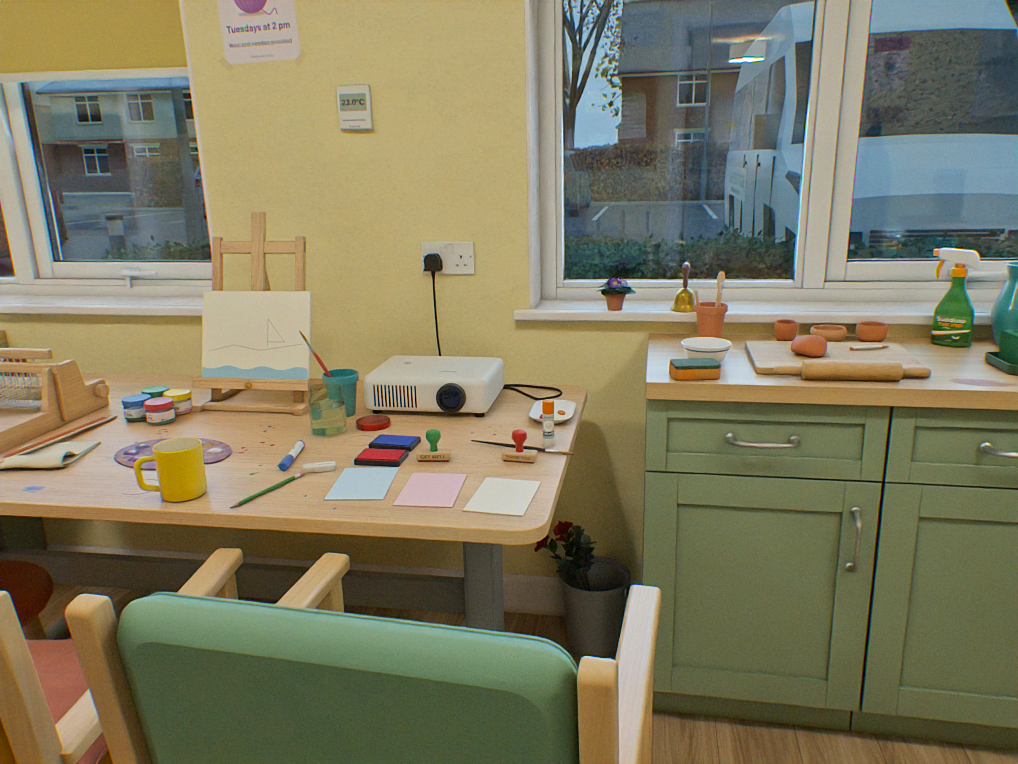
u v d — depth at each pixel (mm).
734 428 1696
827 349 1841
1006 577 1679
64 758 918
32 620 1832
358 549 2472
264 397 2060
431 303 2216
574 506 2304
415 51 2043
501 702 707
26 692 859
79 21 2257
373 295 2240
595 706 678
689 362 1694
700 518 1764
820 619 1778
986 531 1661
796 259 2171
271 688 772
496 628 1795
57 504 1440
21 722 864
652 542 1791
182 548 2588
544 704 698
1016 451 1608
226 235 2270
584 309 2145
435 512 1364
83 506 1430
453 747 744
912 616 1738
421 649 724
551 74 2142
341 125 2110
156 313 2338
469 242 2144
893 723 1876
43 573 1800
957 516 1655
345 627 751
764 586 1780
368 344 2283
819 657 1803
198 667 786
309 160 2169
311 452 1661
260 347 1953
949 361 1774
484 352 2227
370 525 1336
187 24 2129
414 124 2093
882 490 1682
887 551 1701
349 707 757
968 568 1688
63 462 1619
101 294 2562
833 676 1800
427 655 719
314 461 1611
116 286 2545
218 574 1289
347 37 2064
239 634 764
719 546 1774
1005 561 1671
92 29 2256
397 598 1886
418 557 2442
